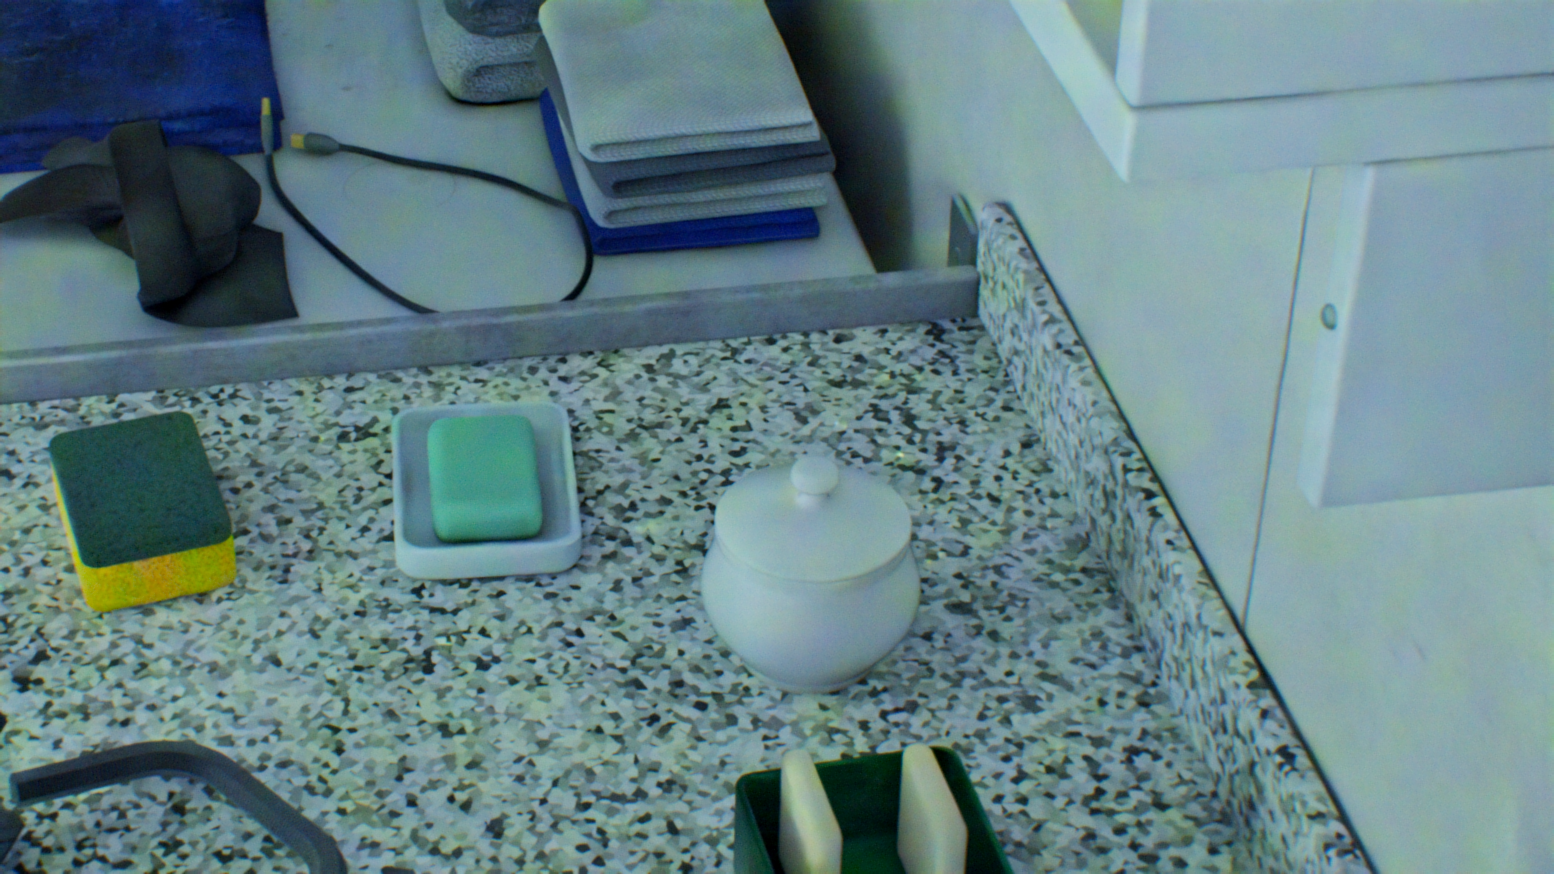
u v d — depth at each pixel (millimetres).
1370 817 967
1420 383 630
